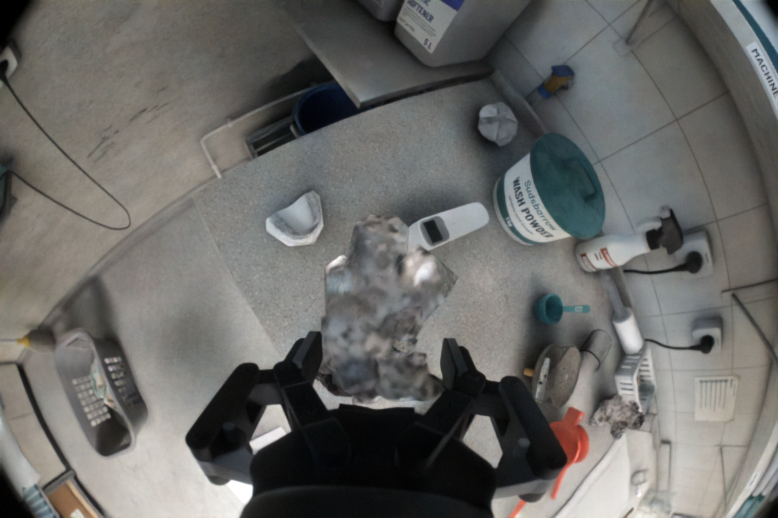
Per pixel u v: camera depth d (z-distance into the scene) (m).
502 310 0.400
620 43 0.273
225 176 0.310
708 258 0.295
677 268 0.354
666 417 0.508
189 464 0.829
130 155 0.585
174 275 1.001
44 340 0.542
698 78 0.187
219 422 0.080
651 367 0.459
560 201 0.316
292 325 0.307
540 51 0.414
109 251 0.824
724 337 0.303
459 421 0.094
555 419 0.401
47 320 0.600
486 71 0.512
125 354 0.835
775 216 0.120
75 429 0.564
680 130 0.273
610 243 0.401
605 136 0.415
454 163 0.423
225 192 0.307
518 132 0.494
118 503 0.535
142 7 0.233
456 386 0.118
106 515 0.432
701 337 0.345
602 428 0.442
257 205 0.318
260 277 0.305
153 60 0.391
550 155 0.329
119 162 0.563
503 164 0.459
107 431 0.615
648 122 0.322
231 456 0.073
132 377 0.826
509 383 0.117
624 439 0.463
